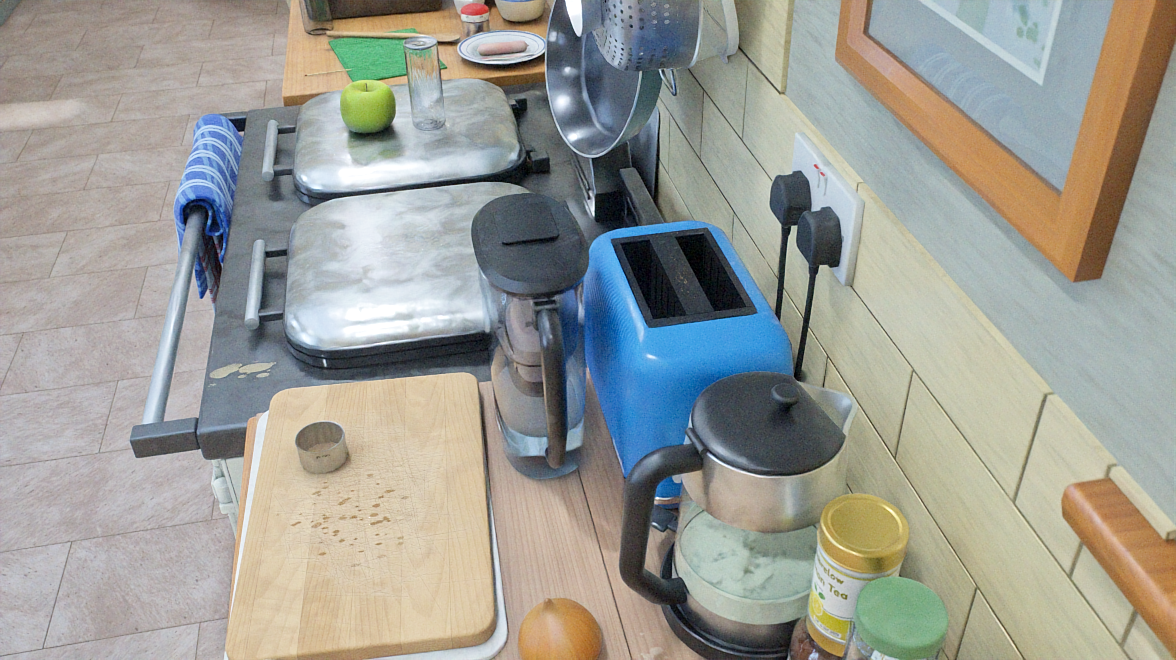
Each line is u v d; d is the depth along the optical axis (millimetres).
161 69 4652
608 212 1650
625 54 1109
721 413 865
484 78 2120
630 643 953
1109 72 549
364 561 1002
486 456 1161
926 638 694
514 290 970
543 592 1003
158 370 1364
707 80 1314
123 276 3245
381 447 1135
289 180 1790
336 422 1170
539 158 1786
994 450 745
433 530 1034
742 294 1060
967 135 705
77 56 4800
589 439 1182
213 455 1279
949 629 852
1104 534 588
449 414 1179
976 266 749
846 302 972
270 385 1328
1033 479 701
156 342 2956
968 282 763
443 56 2211
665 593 928
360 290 1397
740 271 1100
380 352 1350
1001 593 762
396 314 1357
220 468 1411
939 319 800
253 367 1359
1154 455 588
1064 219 604
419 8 2433
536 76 2141
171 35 5008
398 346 1350
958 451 797
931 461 844
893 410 902
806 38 1001
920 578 893
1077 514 609
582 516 1084
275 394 1313
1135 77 538
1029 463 703
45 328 3022
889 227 864
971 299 762
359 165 1708
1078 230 595
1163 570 562
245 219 1681
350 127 1784
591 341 1179
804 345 1033
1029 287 687
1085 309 632
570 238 1033
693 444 847
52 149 3999
